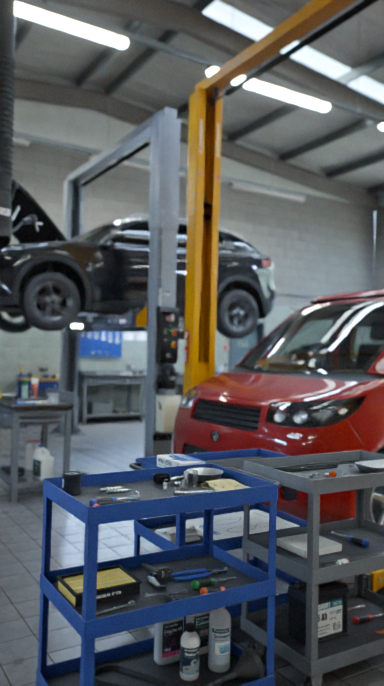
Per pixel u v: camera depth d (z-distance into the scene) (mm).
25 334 10733
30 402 5269
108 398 11564
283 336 5773
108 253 7225
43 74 10900
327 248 14565
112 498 1998
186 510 1961
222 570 2311
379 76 10083
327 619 2510
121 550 3990
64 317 6929
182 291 7774
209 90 6069
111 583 2100
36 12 5628
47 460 5343
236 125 12529
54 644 2710
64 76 11064
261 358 5649
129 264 7361
